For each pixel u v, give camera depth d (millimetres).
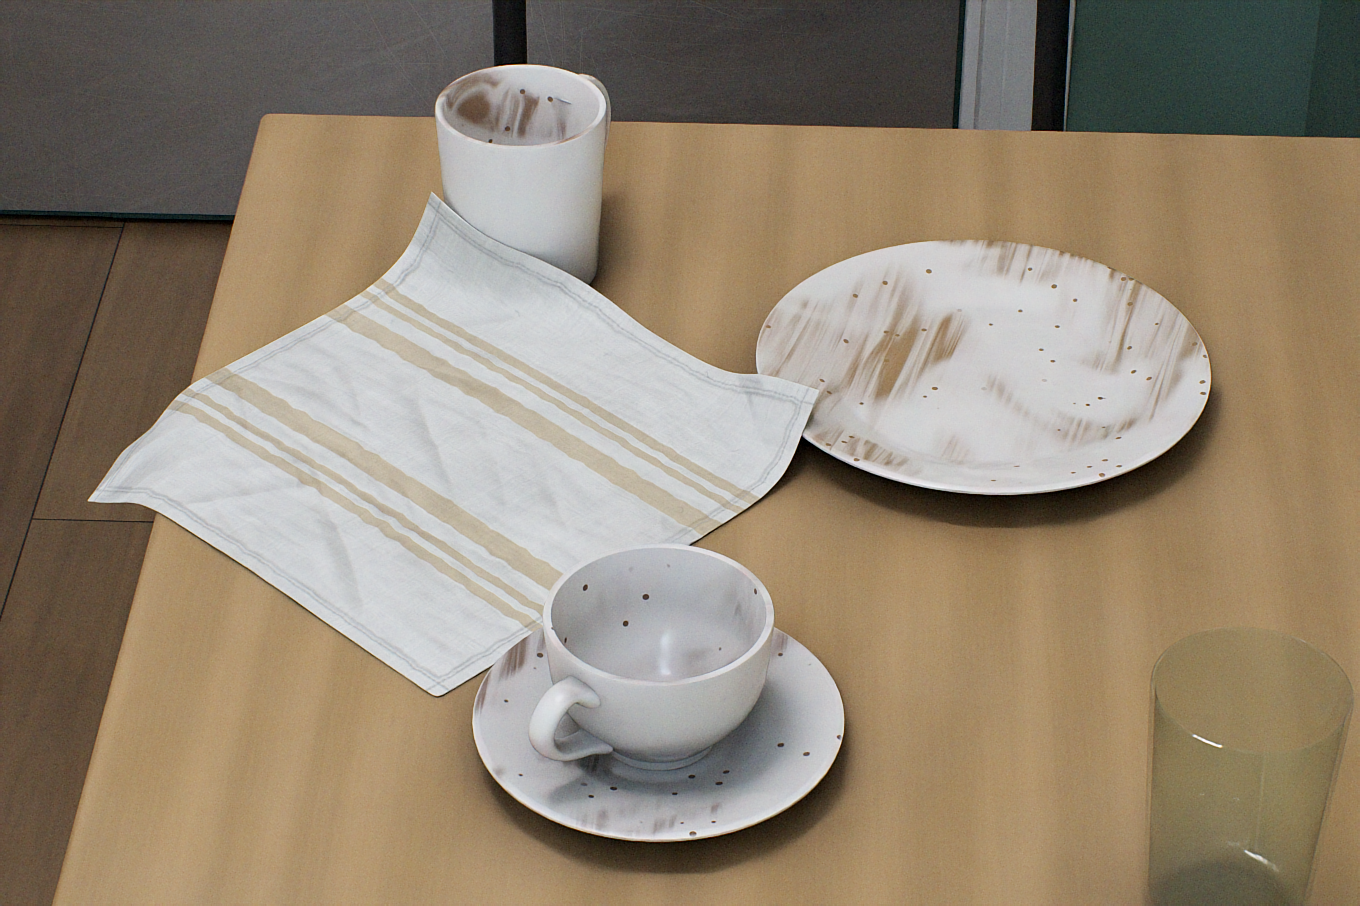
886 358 1628
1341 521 1538
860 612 1482
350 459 1568
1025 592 1494
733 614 1402
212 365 1633
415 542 1518
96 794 1383
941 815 1376
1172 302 1683
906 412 1592
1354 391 1622
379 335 1652
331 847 1358
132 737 1412
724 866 1351
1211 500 1550
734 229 1736
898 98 3037
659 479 1559
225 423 1591
